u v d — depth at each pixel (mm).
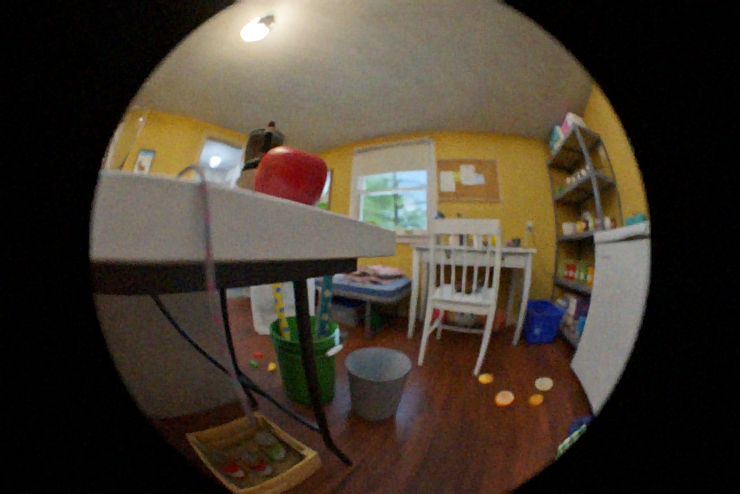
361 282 1535
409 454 358
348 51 804
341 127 1972
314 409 284
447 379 850
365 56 864
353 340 1400
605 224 488
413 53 784
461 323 1531
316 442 406
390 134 2093
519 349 988
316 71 1008
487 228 860
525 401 453
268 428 367
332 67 980
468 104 1251
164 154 870
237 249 98
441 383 821
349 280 1603
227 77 735
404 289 1646
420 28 506
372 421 562
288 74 982
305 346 288
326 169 194
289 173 163
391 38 652
